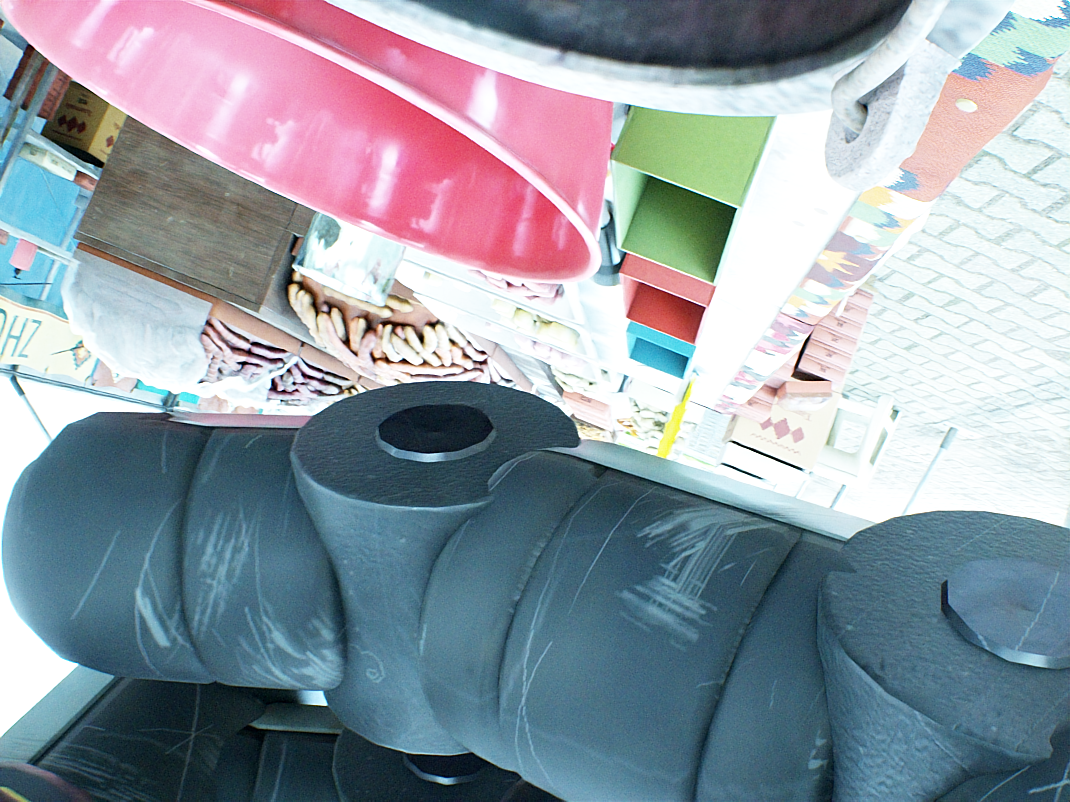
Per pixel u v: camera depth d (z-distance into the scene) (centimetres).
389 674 6.8
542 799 7.7
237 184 220.1
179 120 50.5
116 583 6.6
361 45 28.7
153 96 48.8
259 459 6.9
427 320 217.0
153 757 7.8
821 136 55.0
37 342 533.1
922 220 201.6
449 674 6.1
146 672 7.0
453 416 7.3
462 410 7.4
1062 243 221.6
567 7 22.6
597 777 5.6
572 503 6.2
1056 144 179.4
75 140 433.2
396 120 54.0
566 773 5.8
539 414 7.4
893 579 5.2
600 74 22.1
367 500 6.2
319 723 8.8
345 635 6.8
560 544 5.9
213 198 220.4
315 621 6.6
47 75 372.6
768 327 107.2
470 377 263.7
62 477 6.8
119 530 6.6
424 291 165.0
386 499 6.2
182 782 7.8
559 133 34.0
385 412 7.4
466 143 53.1
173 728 8.2
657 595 5.5
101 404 624.8
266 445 7.0
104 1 43.0
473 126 30.5
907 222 61.4
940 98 44.4
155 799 7.6
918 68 15.0
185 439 7.0
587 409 327.0
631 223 54.2
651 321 73.8
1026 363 324.6
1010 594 5.0
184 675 7.0
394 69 29.2
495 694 6.0
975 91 42.3
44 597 6.7
